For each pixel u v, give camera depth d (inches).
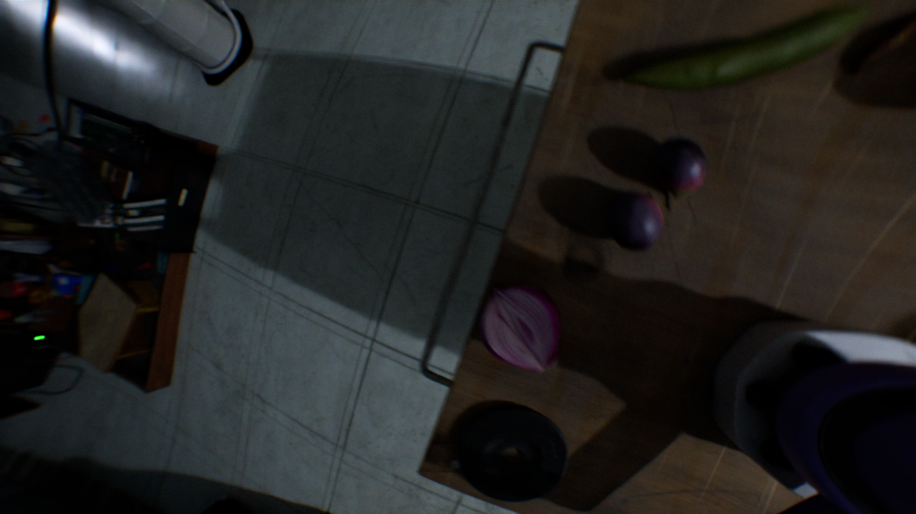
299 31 54.51
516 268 14.21
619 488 13.29
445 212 48.90
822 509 9.29
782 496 11.90
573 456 13.75
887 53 11.16
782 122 11.64
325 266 53.12
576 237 13.67
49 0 66.77
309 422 54.70
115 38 64.83
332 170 52.69
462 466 14.38
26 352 62.34
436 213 49.24
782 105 11.63
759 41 10.56
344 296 52.47
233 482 60.04
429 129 49.21
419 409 50.24
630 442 13.21
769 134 11.74
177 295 59.84
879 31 11.20
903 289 11.08
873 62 11.20
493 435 14.07
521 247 14.15
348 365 52.60
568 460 13.80
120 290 53.47
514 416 13.87
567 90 13.58
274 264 55.41
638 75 12.17
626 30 12.88
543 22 45.20
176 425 63.33
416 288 49.97
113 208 57.69
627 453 13.24
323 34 53.31
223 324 58.71
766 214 11.83
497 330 12.35
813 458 8.45
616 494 13.31
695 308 12.61
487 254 47.76
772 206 11.77
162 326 58.13
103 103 66.37
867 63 11.22
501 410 14.00
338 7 52.68
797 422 8.67
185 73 61.20
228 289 58.15
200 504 62.24
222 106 58.69
